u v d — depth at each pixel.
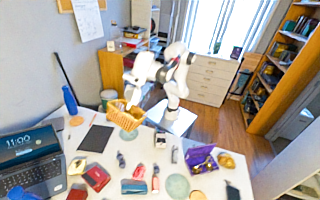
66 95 1.002
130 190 0.703
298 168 1.026
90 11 1.233
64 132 0.986
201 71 2.321
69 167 0.761
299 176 1.001
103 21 1.455
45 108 1.083
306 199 1.089
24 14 0.804
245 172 0.889
